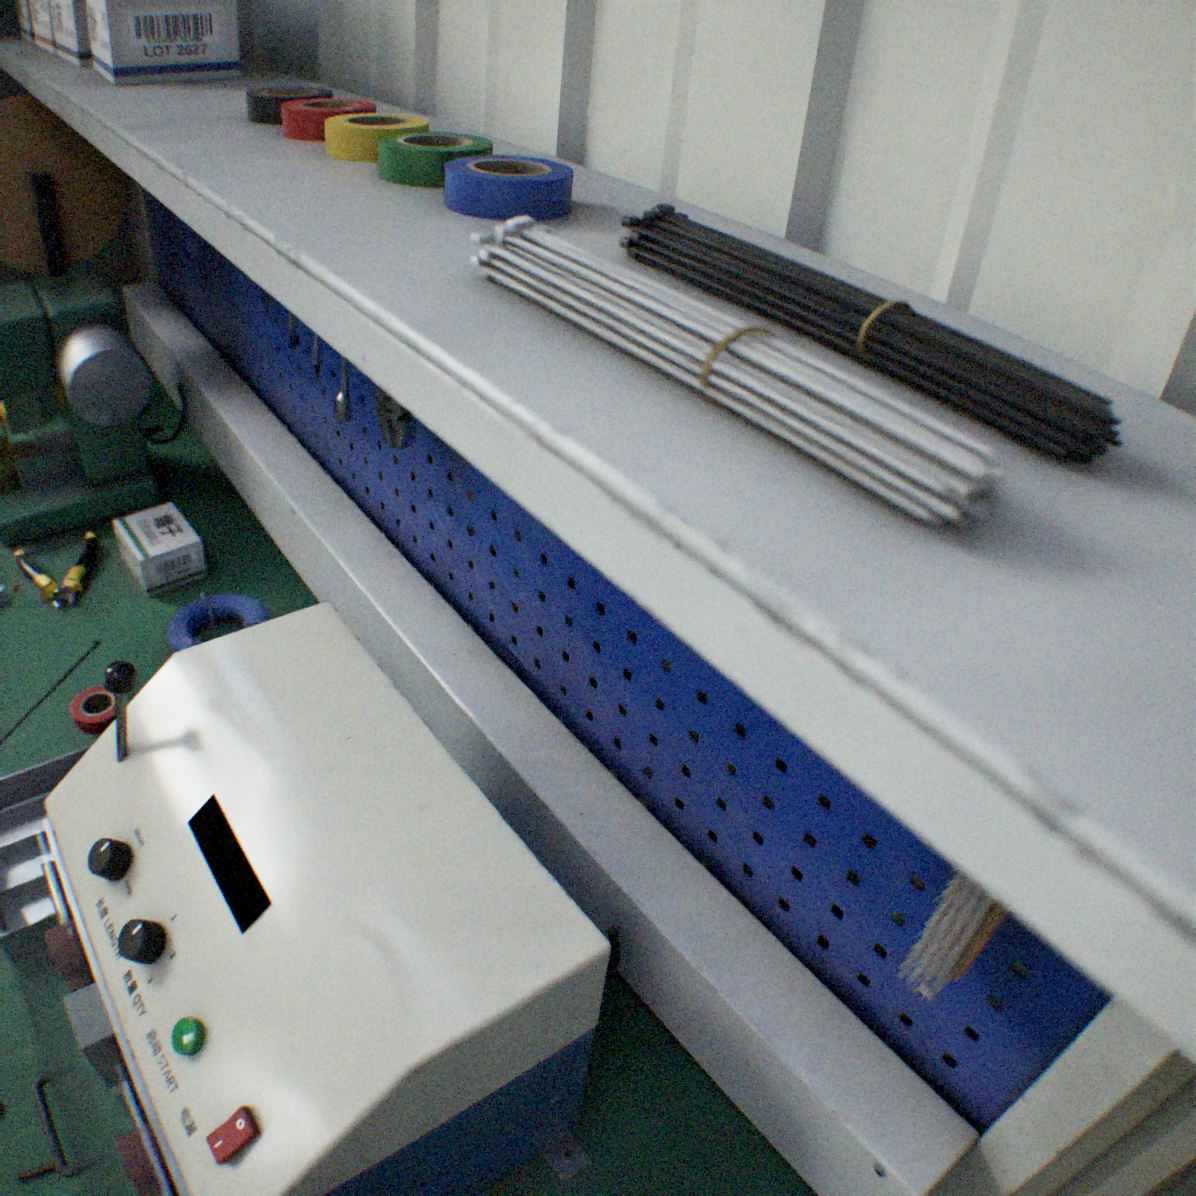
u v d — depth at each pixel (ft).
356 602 3.052
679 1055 2.402
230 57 2.581
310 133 1.768
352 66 2.852
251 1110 1.464
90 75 2.648
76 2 2.729
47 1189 1.875
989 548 0.686
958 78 1.302
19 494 4.060
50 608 3.657
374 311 0.987
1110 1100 1.359
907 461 0.689
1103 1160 1.657
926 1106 1.705
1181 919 0.428
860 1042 1.822
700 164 1.793
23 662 3.370
